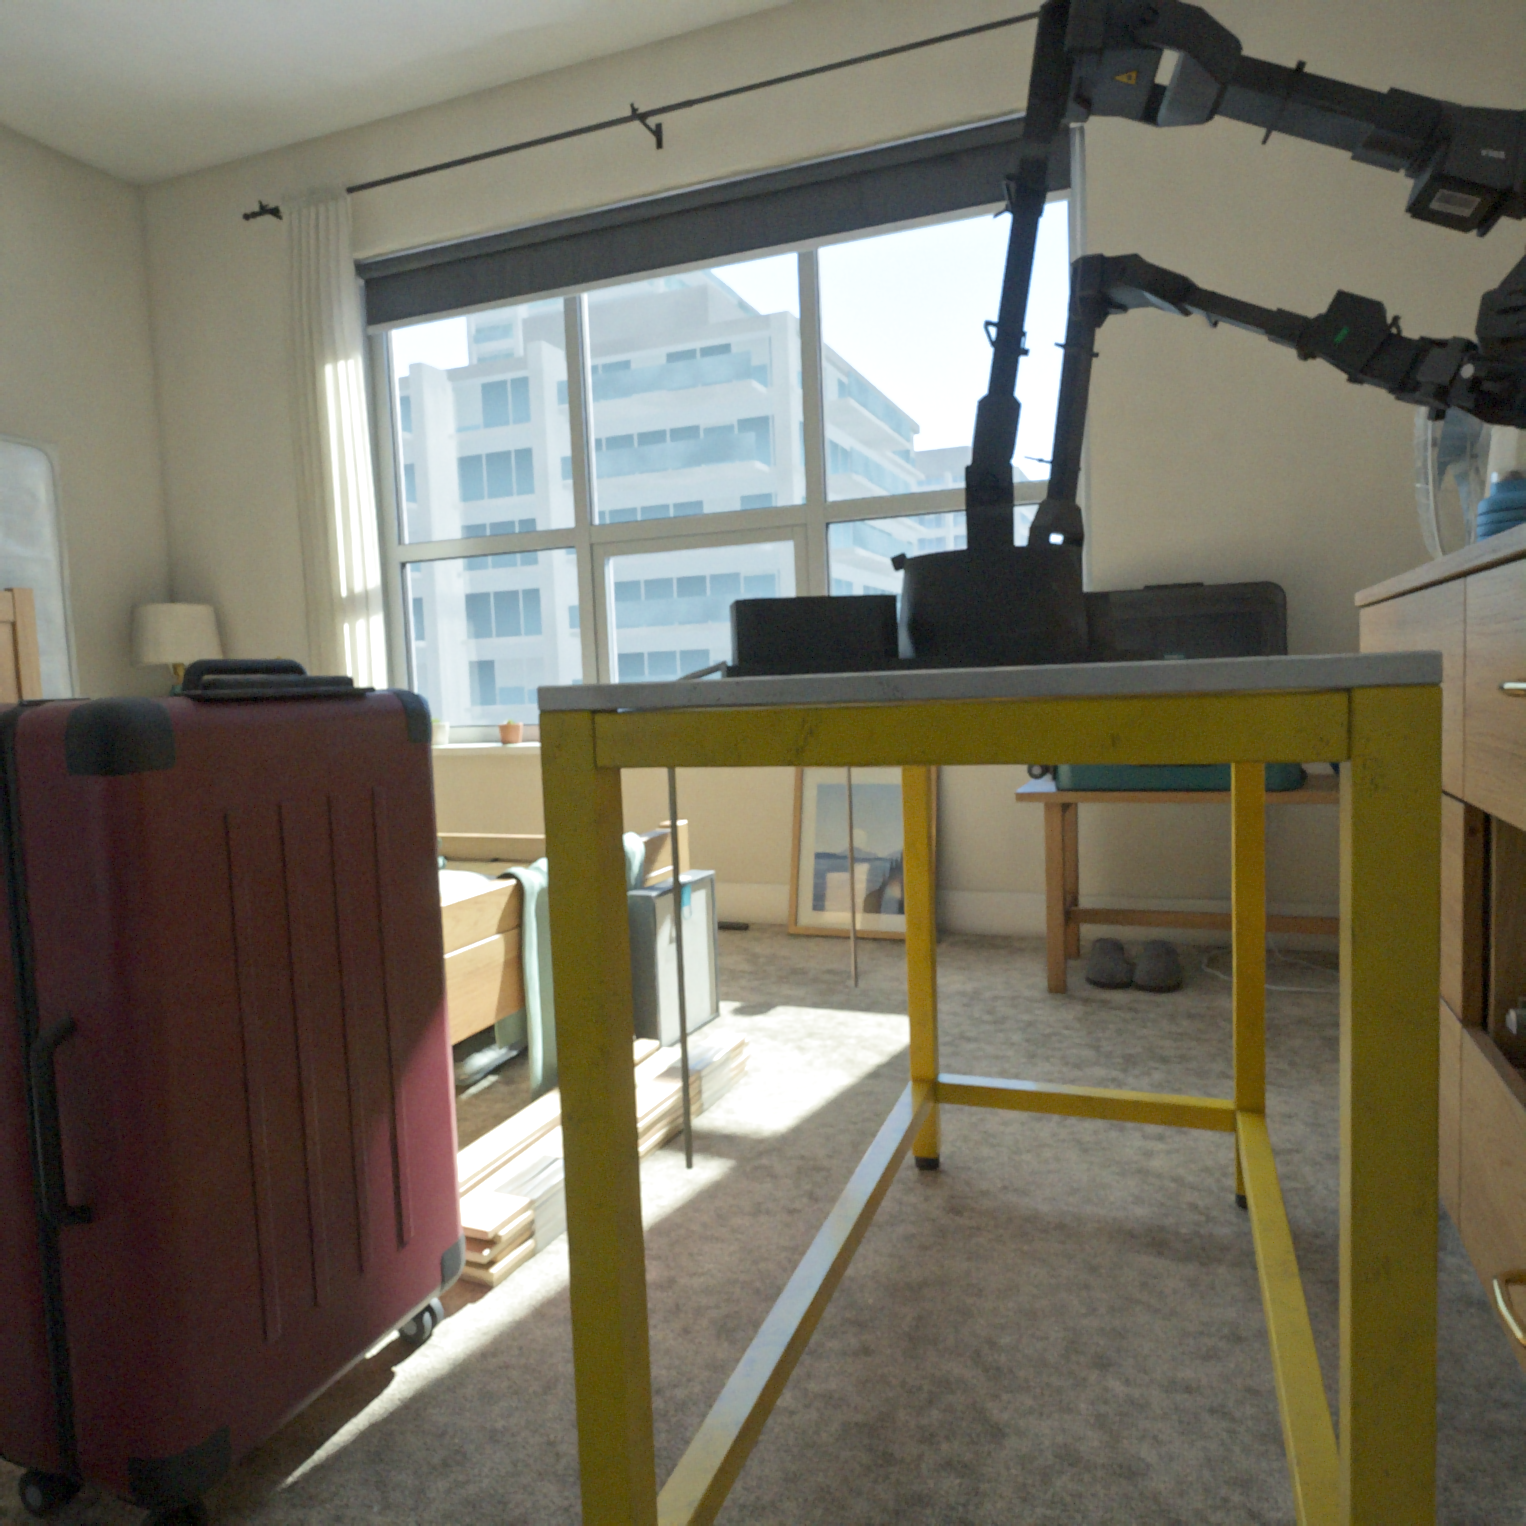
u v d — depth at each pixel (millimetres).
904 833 1565
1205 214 2671
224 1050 928
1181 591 2684
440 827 3677
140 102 3376
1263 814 1398
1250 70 715
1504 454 1414
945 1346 1181
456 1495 990
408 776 1149
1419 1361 519
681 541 3401
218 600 3957
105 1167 873
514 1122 1716
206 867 913
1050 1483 977
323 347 3563
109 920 852
